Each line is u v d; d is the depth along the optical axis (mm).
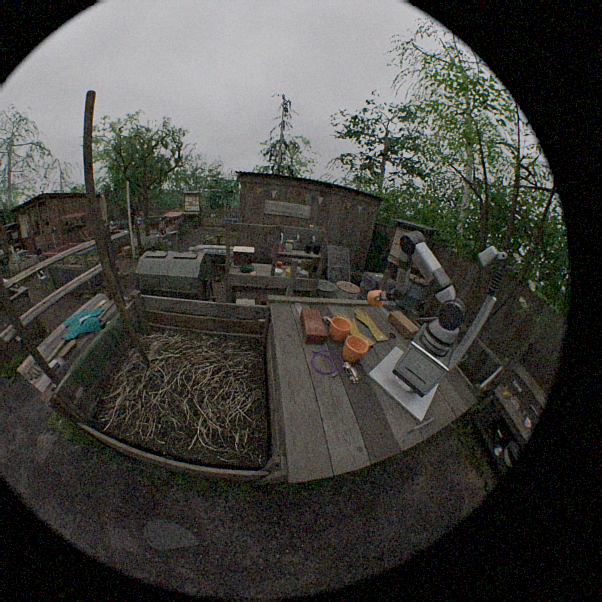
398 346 809
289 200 3677
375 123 7340
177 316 1328
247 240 4103
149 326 1373
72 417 435
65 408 404
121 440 539
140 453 453
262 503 605
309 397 580
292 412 524
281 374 684
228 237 1474
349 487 632
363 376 652
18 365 825
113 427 537
